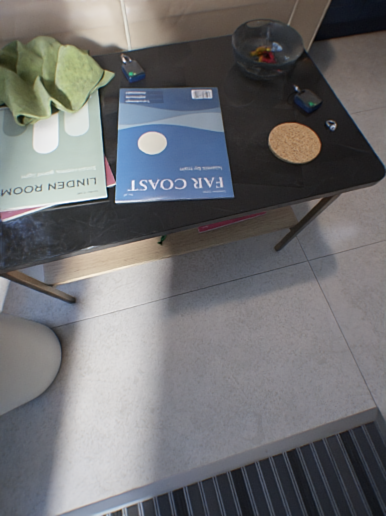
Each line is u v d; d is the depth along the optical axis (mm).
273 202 432
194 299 801
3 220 409
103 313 782
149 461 650
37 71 504
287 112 508
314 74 549
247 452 659
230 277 829
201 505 617
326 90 532
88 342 751
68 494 625
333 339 763
